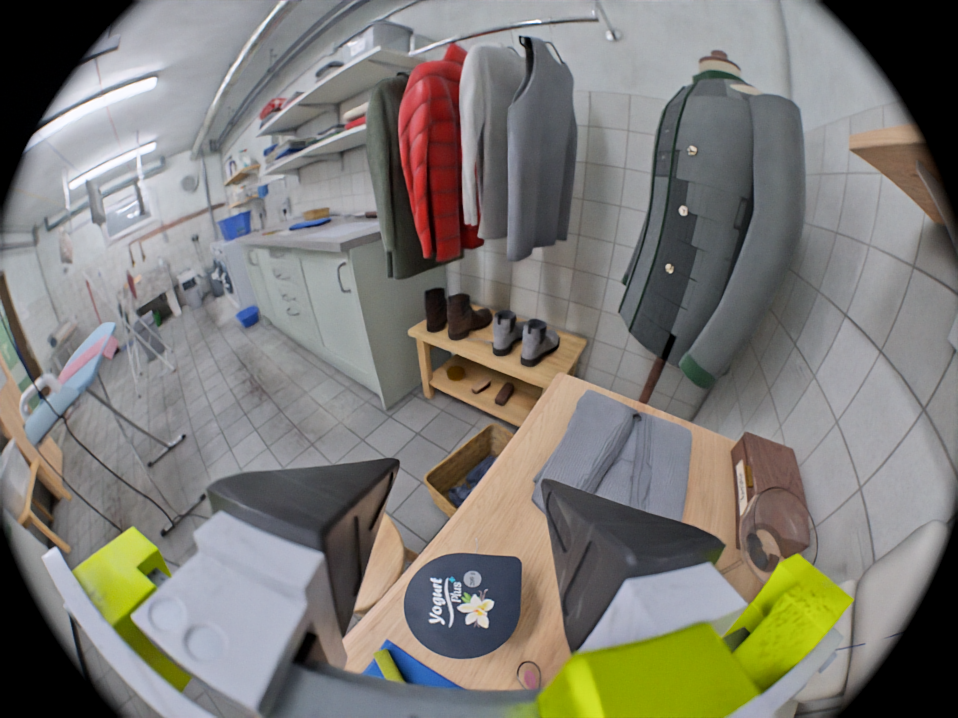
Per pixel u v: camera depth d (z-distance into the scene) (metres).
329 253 1.086
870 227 0.136
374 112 0.643
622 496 0.326
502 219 0.851
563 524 0.071
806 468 0.282
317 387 1.662
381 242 1.110
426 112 0.595
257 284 1.972
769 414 0.488
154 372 1.745
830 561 0.129
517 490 0.366
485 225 0.762
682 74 0.473
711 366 0.436
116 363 1.874
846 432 0.199
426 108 0.588
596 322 1.215
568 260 1.142
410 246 0.996
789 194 0.221
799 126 0.152
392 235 0.904
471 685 0.171
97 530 0.487
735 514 0.289
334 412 1.497
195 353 2.000
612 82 0.630
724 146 0.291
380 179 0.781
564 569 0.061
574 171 0.836
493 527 0.324
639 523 0.054
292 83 1.292
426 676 0.176
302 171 1.776
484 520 0.332
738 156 0.280
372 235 1.057
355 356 1.424
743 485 0.300
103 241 1.473
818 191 0.290
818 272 0.338
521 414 1.347
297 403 1.541
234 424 1.363
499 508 0.345
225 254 2.176
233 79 0.915
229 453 1.193
